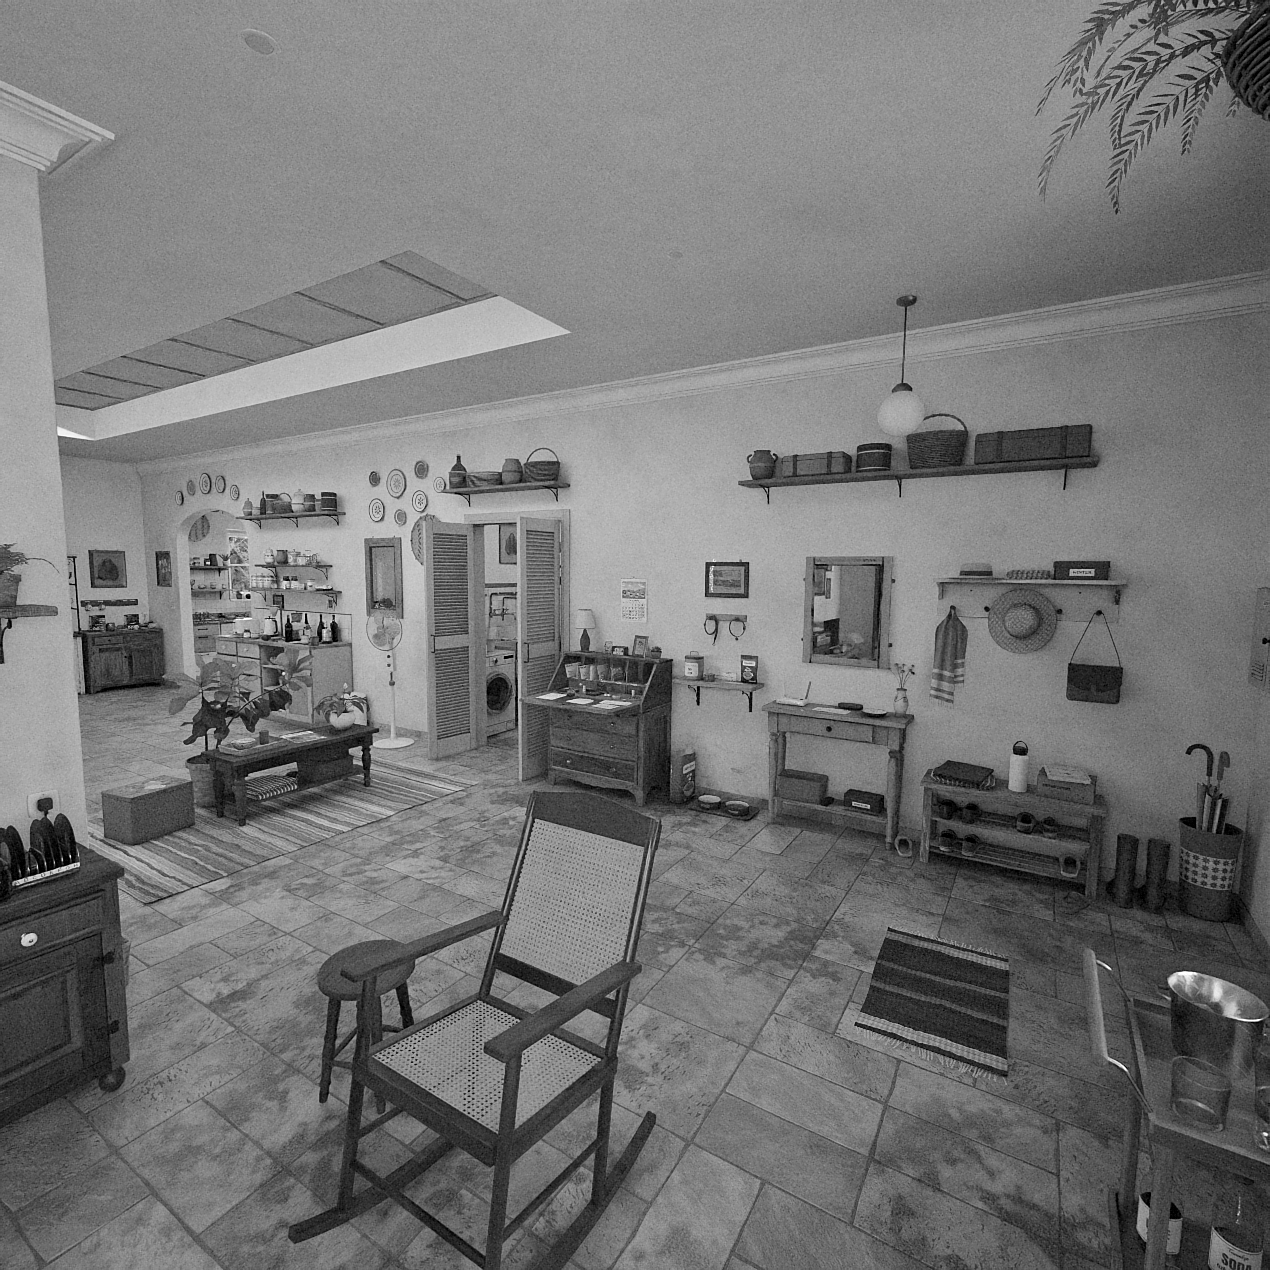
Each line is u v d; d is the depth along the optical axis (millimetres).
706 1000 2656
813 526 4453
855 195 2509
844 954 2985
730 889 3584
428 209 2634
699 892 3548
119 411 7195
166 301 3576
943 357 3950
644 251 2964
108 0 1676
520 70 1896
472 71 1902
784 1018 2553
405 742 6428
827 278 3219
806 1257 1665
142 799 4092
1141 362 3474
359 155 2294
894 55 1829
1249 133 2138
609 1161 1929
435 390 5310
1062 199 2523
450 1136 1481
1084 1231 1738
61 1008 2027
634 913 1881
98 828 4321
